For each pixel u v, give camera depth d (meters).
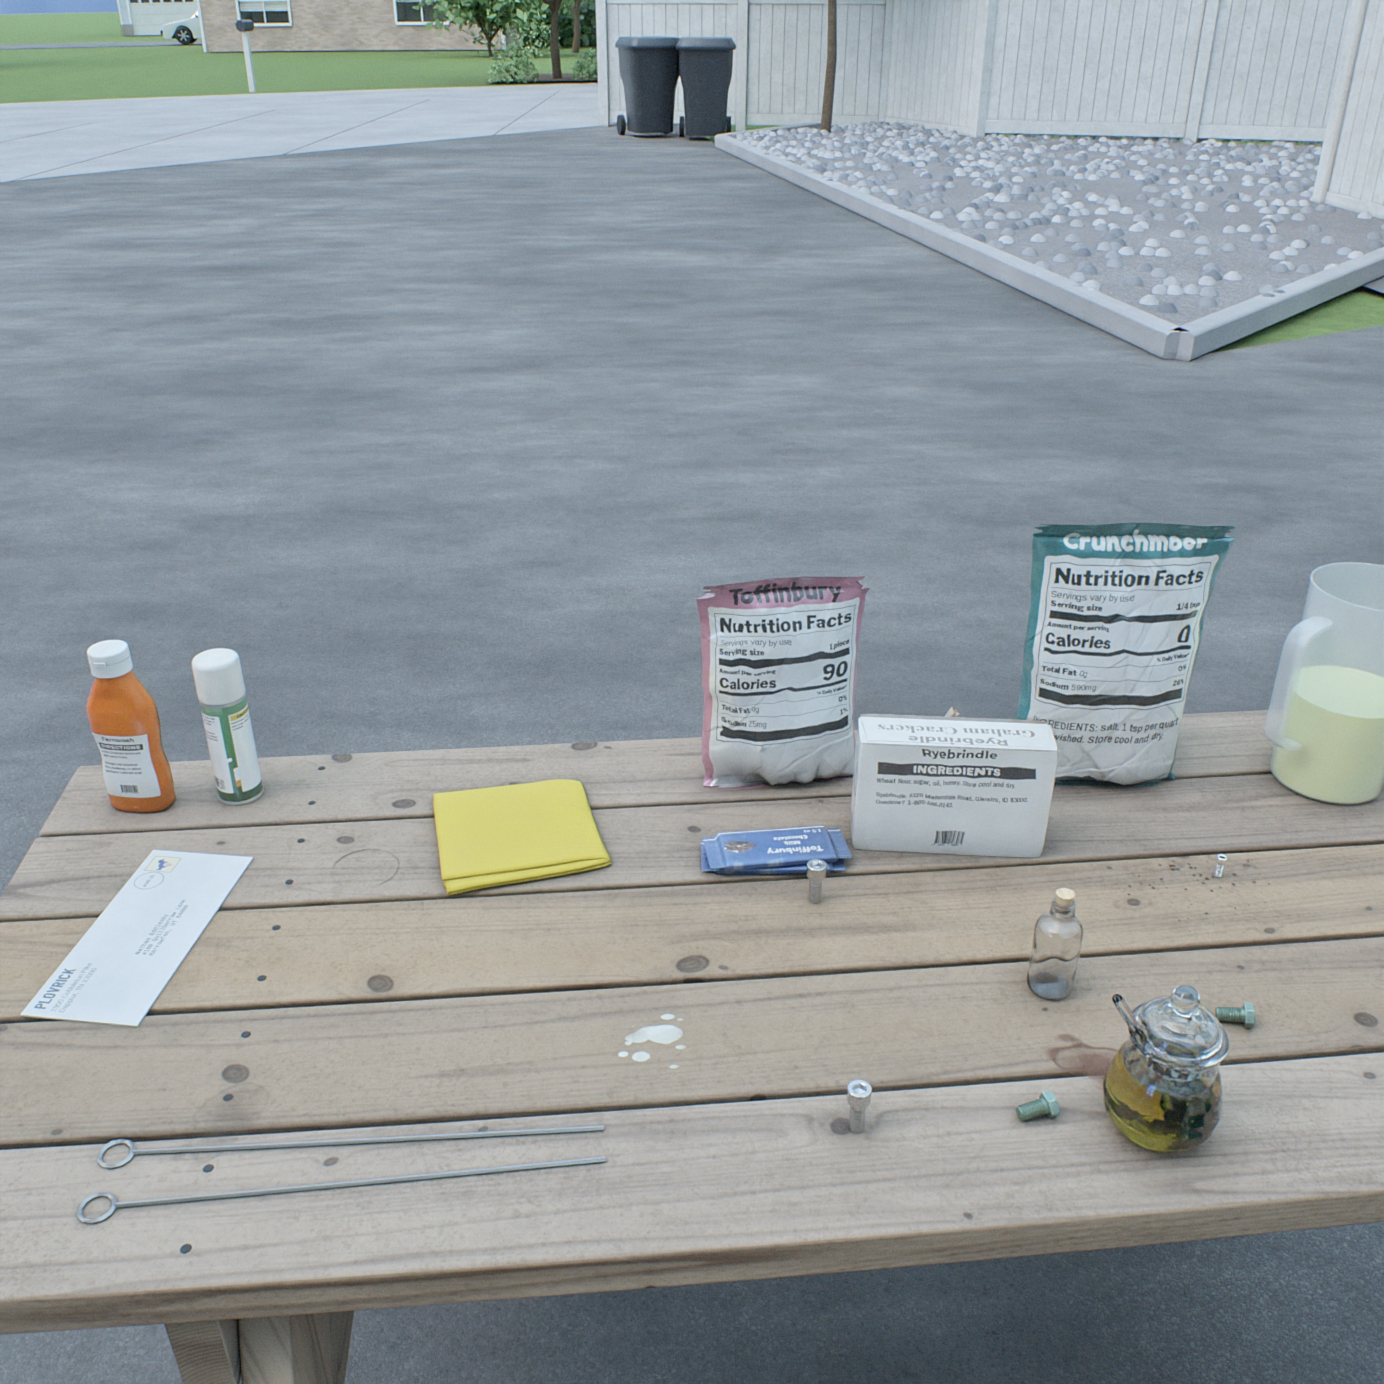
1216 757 1.446
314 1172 0.934
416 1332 1.628
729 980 1.128
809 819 1.338
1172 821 1.334
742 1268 0.889
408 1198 0.914
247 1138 0.961
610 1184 0.925
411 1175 0.928
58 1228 0.888
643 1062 1.032
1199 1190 0.918
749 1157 0.947
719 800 1.374
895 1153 0.950
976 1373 1.578
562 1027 1.067
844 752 1.384
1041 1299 1.669
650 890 1.232
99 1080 1.012
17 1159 0.942
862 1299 1.671
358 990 1.107
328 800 1.369
